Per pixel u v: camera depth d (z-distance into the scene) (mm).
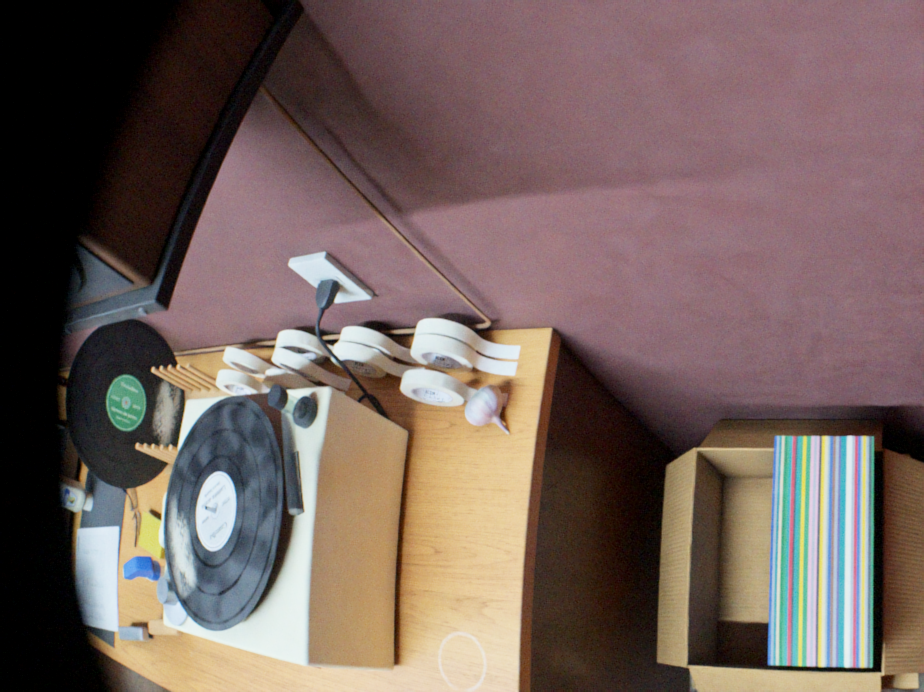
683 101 531
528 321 909
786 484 1025
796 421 1297
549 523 936
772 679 1072
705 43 471
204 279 694
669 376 1112
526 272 782
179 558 596
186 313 780
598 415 1126
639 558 1309
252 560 600
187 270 662
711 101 533
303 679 773
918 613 1155
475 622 809
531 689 837
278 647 599
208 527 610
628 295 850
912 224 714
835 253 768
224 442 644
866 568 989
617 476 1210
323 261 687
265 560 601
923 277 818
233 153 478
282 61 392
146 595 794
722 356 1037
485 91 489
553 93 504
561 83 495
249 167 506
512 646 801
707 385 1150
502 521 848
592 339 972
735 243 745
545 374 910
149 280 260
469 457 874
